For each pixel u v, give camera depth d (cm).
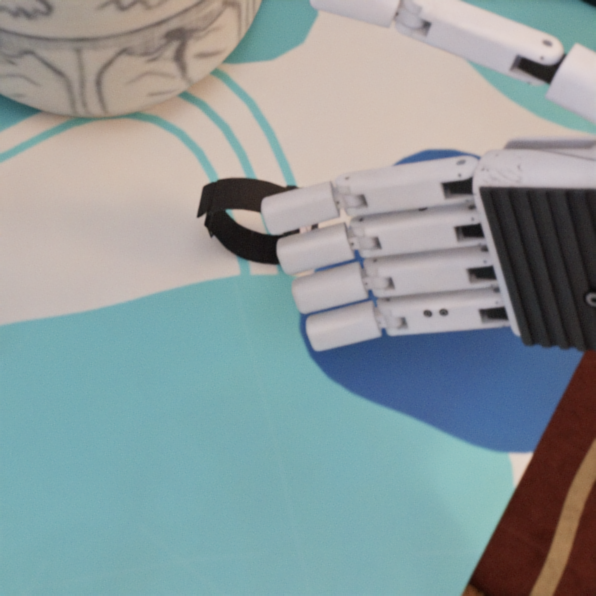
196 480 59.2
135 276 63.6
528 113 66.7
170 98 67.6
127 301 63.0
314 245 54.9
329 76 68.0
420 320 55.9
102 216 65.0
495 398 60.4
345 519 58.3
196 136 66.8
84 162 66.3
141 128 67.1
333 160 65.9
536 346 61.4
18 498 59.1
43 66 61.0
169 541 58.1
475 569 134.4
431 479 58.9
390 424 60.0
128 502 58.9
